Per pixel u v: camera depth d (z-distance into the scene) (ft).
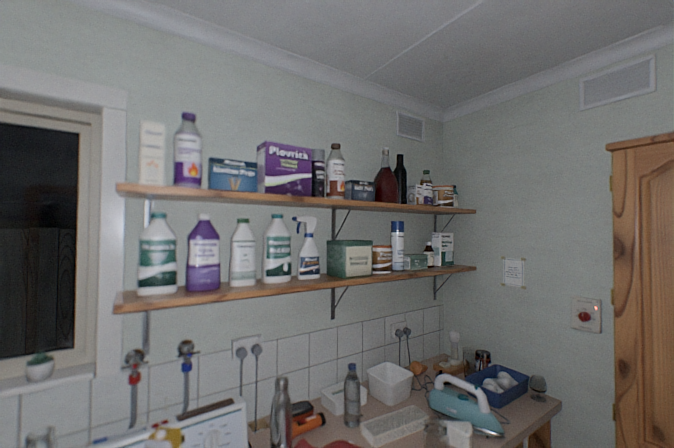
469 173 5.717
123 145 3.160
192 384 3.524
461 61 4.305
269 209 4.102
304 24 3.552
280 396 3.208
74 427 2.937
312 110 4.500
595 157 4.151
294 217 3.907
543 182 4.675
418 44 3.881
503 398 4.235
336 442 3.304
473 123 5.667
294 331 4.284
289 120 4.287
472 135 5.680
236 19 3.475
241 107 3.908
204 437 3.109
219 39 3.714
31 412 2.772
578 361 4.268
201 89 3.642
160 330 3.368
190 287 3.115
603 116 4.087
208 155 3.675
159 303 2.723
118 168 3.133
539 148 4.730
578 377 4.265
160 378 3.345
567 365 4.375
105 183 3.071
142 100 3.304
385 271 4.484
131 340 3.218
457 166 5.934
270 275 3.614
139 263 2.919
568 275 4.385
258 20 3.489
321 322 4.535
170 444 2.501
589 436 4.151
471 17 3.416
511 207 5.067
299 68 4.338
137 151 3.271
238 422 3.318
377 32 3.686
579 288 4.274
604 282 4.048
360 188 4.377
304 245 3.962
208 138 3.678
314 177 3.992
